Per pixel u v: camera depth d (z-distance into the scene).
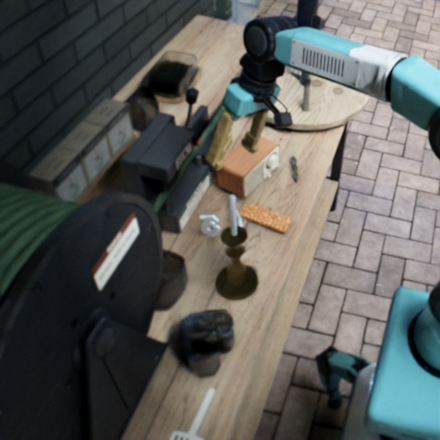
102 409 0.714
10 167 0.762
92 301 0.669
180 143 1.063
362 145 2.689
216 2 3.169
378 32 3.652
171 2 1.655
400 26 3.781
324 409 1.642
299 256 1.854
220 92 1.541
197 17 1.848
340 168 2.135
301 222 1.223
